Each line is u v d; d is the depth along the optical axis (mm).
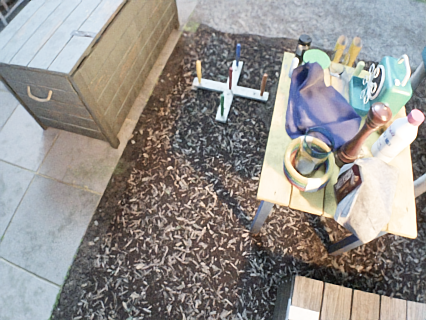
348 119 838
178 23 1841
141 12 1317
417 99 1573
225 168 1350
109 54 1150
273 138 813
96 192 1295
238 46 1529
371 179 603
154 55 1597
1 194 1281
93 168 1352
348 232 1193
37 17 1091
